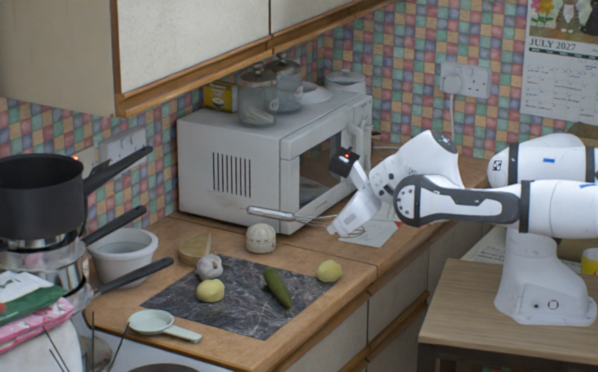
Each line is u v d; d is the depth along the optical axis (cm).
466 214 229.8
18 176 237.4
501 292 267.3
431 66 349.9
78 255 231.9
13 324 203.5
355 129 308.6
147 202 299.6
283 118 299.9
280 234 297.3
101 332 249.1
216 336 247.7
